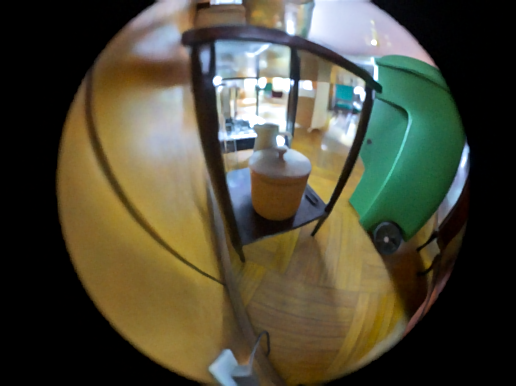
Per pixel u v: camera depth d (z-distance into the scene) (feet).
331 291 0.990
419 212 0.652
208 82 0.298
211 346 0.167
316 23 4.447
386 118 1.052
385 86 0.799
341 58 0.307
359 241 1.460
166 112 0.458
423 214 0.585
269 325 0.745
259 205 1.119
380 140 1.265
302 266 1.290
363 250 1.333
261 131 1.255
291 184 0.894
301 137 4.633
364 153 1.627
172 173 0.524
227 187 0.603
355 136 0.750
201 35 0.165
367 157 1.579
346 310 0.742
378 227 1.324
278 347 0.508
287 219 1.191
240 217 1.196
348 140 5.083
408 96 0.527
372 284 0.897
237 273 1.219
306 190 1.512
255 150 1.432
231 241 0.937
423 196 0.608
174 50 0.357
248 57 0.411
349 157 0.855
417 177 0.698
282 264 1.323
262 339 0.601
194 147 1.118
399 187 0.987
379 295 0.721
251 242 1.014
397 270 0.879
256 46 0.278
